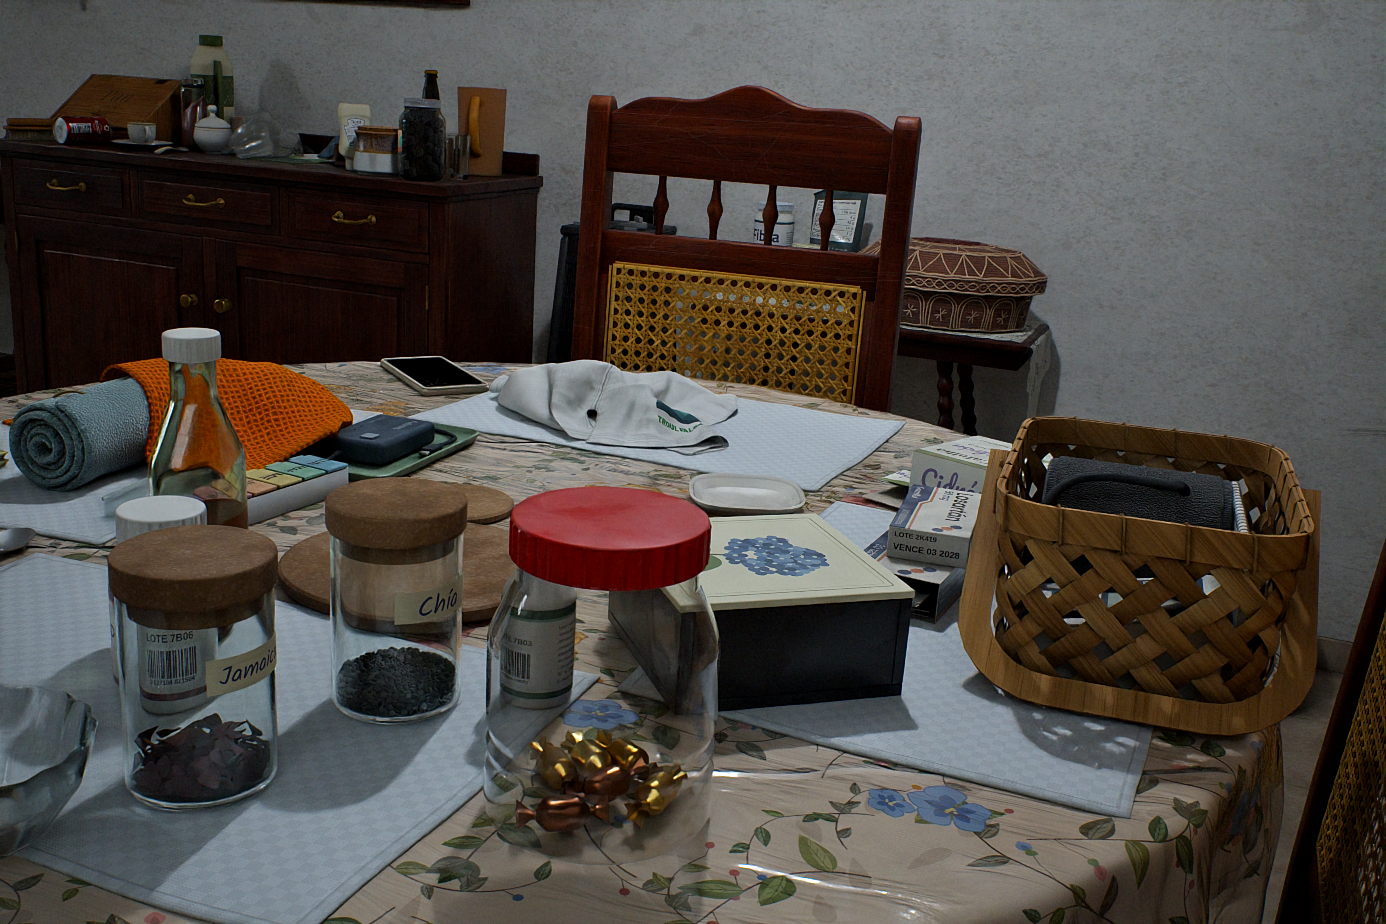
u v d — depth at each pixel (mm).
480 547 1016
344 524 729
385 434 1247
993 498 921
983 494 924
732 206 3139
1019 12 2810
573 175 3272
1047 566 822
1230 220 2750
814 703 819
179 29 3604
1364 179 2643
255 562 648
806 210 3075
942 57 2888
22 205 3382
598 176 1728
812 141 1652
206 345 812
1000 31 2832
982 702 836
